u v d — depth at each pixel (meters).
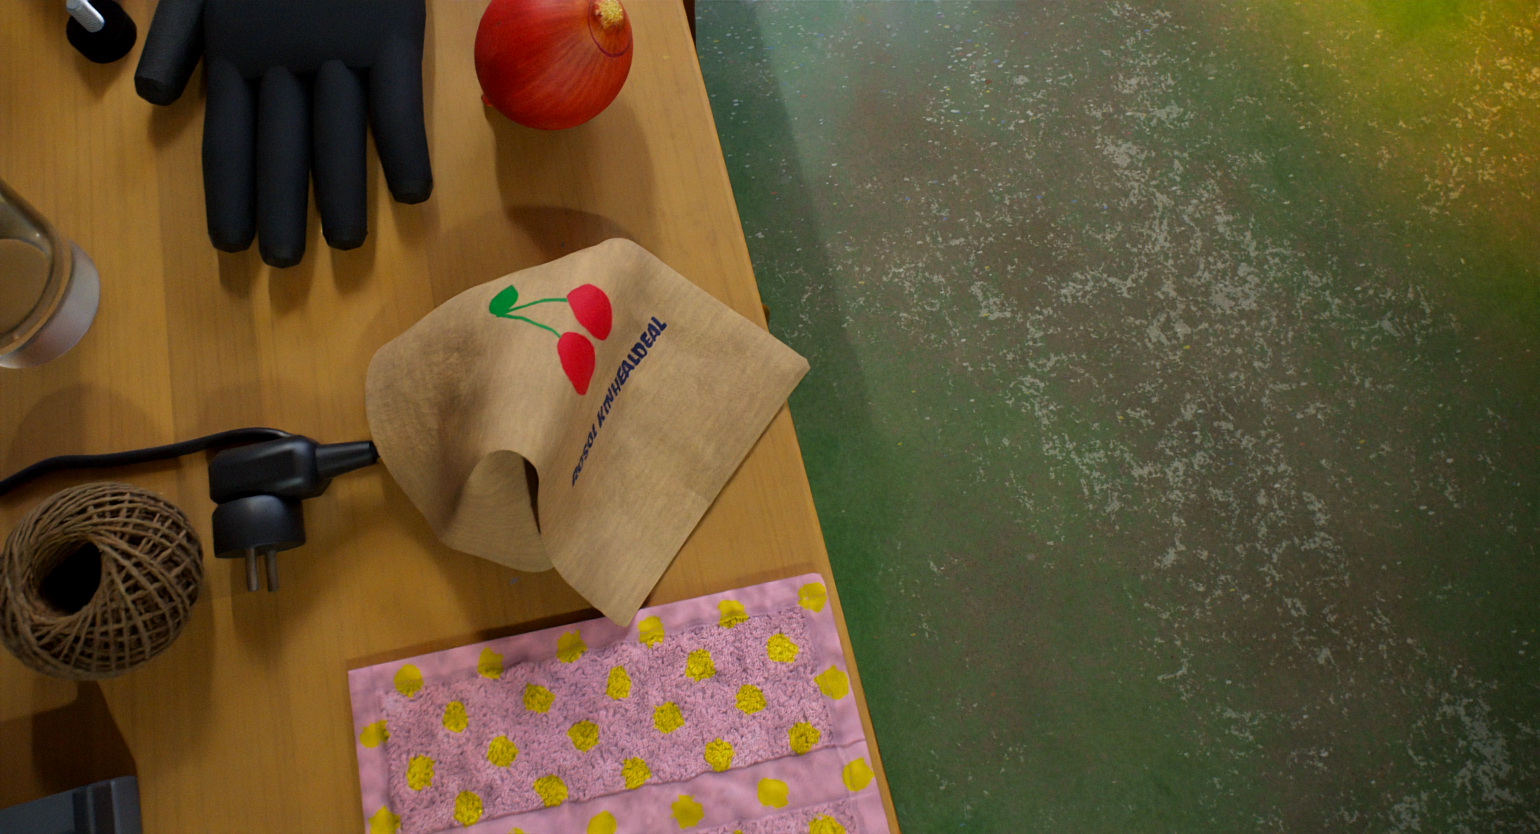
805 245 1.427
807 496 0.438
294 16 0.484
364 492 0.451
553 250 0.480
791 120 1.489
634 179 0.489
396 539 0.444
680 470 0.438
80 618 0.388
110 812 0.393
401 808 0.406
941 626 1.261
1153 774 1.196
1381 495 1.274
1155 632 1.243
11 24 0.541
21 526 0.404
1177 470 1.300
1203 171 1.421
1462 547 1.249
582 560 0.421
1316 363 1.329
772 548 0.432
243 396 0.468
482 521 0.402
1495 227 1.369
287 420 0.464
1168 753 1.201
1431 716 1.195
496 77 0.449
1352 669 1.216
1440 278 1.353
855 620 1.270
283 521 0.420
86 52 0.519
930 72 1.497
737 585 0.428
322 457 0.429
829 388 1.363
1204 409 1.321
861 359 1.372
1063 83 1.477
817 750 0.403
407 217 0.491
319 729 0.422
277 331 0.477
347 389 0.466
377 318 0.476
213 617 0.439
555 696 0.415
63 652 0.388
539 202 0.489
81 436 0.468
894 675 1.248
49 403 0.474
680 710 0.411
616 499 0.435
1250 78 1.460
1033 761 1.208
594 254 0.447
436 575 0.438
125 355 0.479
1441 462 1.281
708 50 1.534
